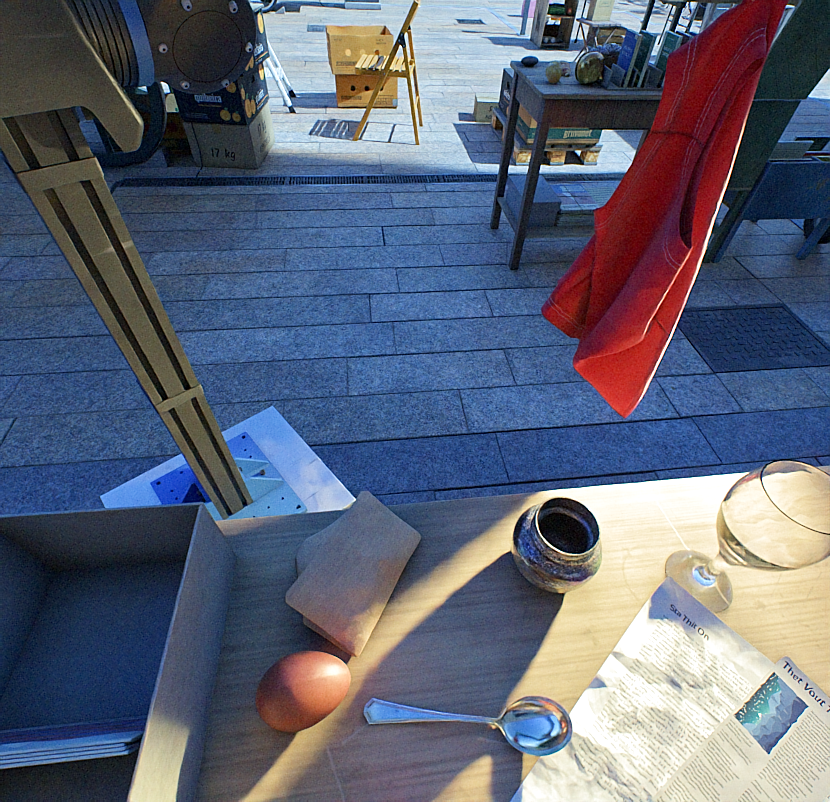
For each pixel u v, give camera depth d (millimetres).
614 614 475
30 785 366
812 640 465
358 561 456
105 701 405
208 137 2871
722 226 2289
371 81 3781
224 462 755
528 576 462
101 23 348
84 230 433
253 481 820
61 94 352
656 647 453
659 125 375
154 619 452
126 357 532
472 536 526
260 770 380
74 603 459
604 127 1874
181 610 359
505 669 437
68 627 444
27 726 392
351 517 476
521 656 445
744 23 330
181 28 380
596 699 423
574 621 468
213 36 401
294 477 907
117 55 369
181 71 411
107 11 347
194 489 811
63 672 419
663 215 426
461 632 457
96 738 312
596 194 2492
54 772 372
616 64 1898
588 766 389
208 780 375
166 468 909
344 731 400
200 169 2959
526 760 392
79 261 445
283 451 947
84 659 426
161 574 481
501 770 386
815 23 1620
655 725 411
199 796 368
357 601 442
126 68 380
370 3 7057
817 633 470
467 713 412
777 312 2167
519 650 448
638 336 457
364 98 3863
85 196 419
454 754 392
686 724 412
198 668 385
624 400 586
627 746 400
